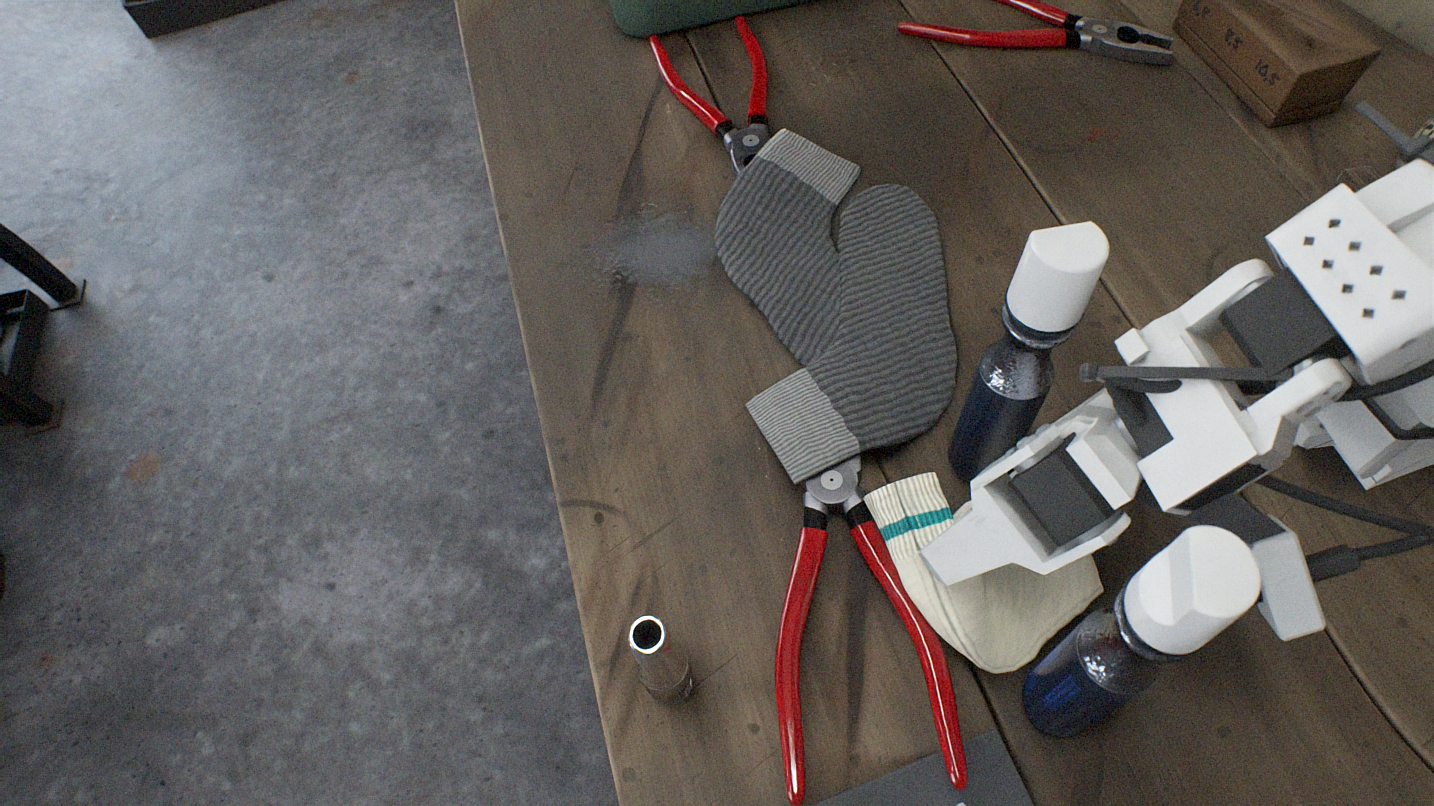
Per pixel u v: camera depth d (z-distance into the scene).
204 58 2.185
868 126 0.555
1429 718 0.342
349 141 1.933
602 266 0.504
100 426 1.551
